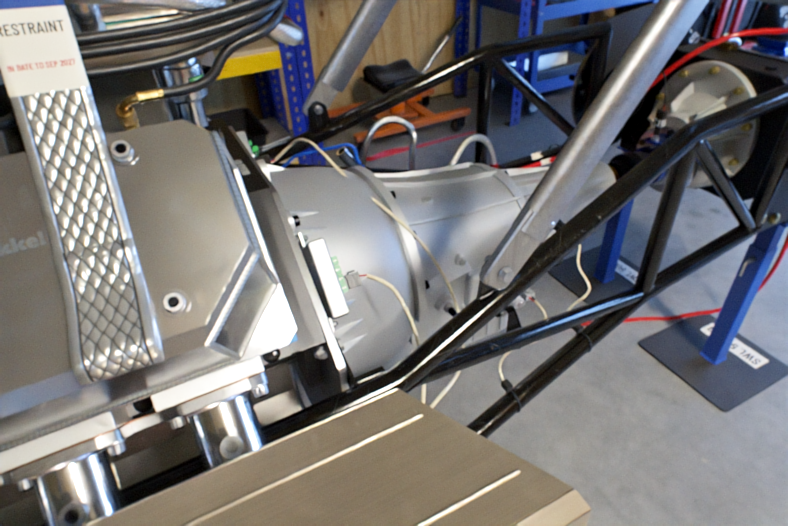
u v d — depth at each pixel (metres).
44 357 0.317
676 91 1.148
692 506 1.056
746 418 1.214
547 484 0.310
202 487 0.317
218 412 0.456
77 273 0.327
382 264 0.718
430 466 0.323
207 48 0.407
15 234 0.325
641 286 0.873
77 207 0.336
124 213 0.344
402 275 0.742
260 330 0.451
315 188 0.736
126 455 0.698
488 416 0.772
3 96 0.456
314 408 0.549
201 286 0.352
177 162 0.363
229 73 1.858
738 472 1.109
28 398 0.315
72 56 0.341
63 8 0.338
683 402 1.256
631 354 1.383
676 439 1.177
